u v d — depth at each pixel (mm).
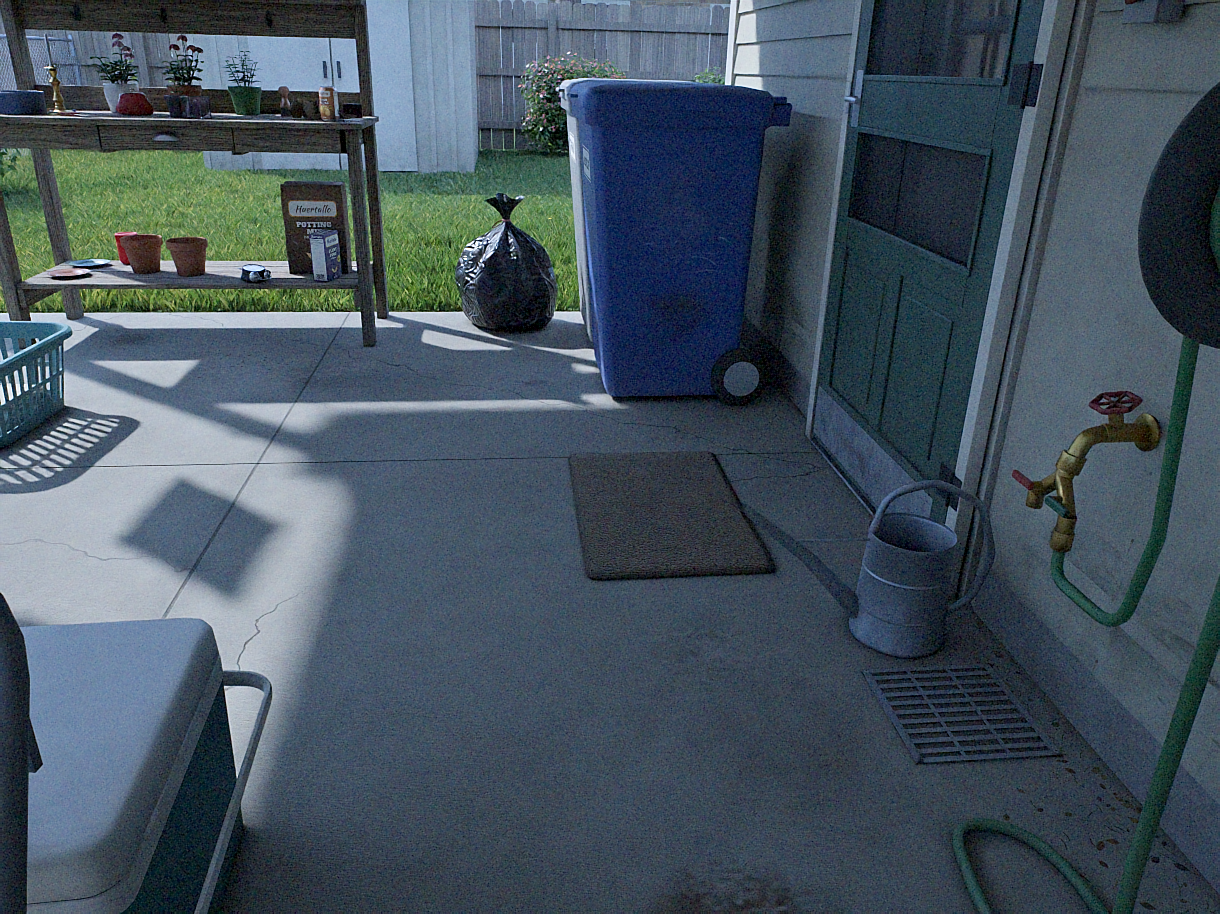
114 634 1205
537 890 1283
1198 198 922
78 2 3546
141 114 3440
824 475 2630
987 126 1790
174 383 3226
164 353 3548
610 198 2854
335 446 2737
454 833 1374
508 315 3863
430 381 3317
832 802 1452
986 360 1806
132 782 962
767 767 1521
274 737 1558
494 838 1367
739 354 3078
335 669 1736
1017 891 1302
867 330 2413
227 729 1287
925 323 2078
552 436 2854
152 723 1046
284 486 2472
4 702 553
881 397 2327
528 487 2505
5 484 2441
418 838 1363
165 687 1106
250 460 2626
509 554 2160
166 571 2050
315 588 2000
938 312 2028
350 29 3685
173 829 1052
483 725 1600
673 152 2813
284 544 2177
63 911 887
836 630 1900
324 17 3658
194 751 1135
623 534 2233
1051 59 1588
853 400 2537
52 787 951
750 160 2849
